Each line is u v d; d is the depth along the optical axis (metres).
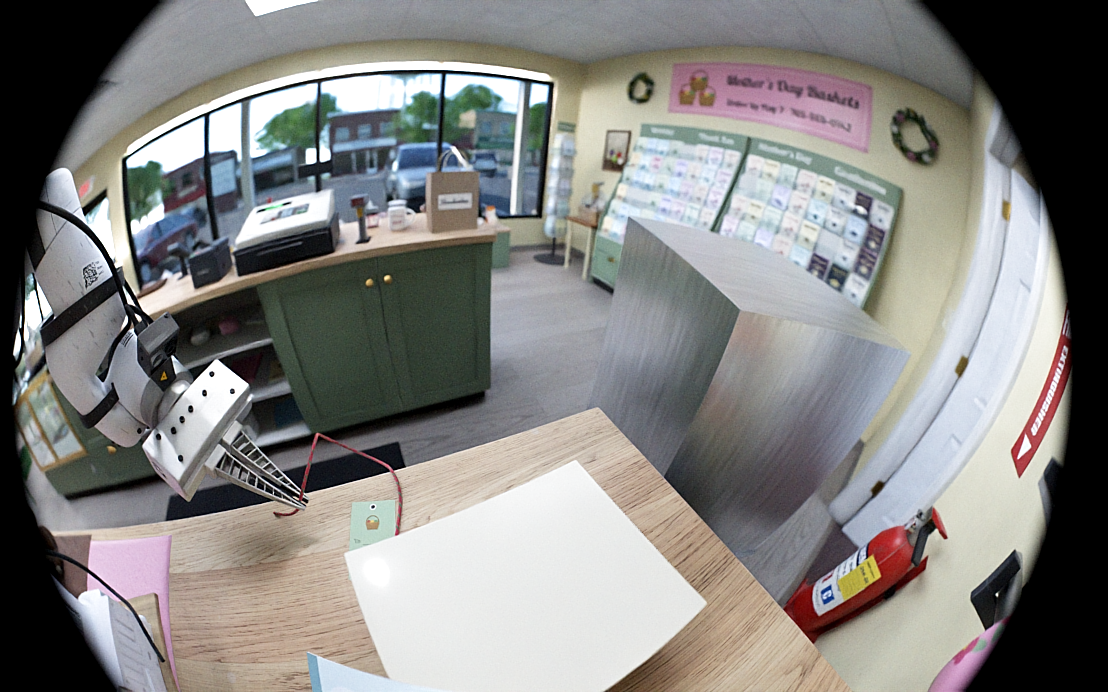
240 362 1.259
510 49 2.503
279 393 1.171
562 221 3.684
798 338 0.453
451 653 0.141
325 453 1.378
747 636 0.205
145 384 0.144
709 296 0.525
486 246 1.297
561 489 0.250
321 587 0.218
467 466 0.365
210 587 0.165
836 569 0.368
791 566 1.034
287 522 0.262
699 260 0.635
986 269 0.320
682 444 0.598
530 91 4.214
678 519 0.324
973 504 0.136
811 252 1.537
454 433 1.604
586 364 2.198
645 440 0.794
